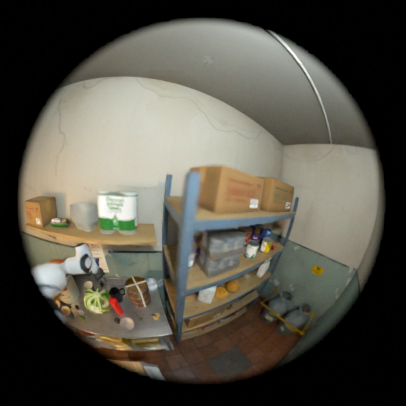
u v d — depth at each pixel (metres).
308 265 0.875
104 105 0.399
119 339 0.269
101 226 0.437
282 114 0.683
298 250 1.058
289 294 0.961
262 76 0.365
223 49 0.224
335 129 0.416
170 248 0.748
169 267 0.570
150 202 0.706
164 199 0.708
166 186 0.678
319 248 0.802
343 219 0.575
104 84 0.320
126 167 0.592
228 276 0.544
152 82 0.491
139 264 0.737
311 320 0.435
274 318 0.782
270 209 0.658
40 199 0.208
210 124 0.772
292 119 0.683
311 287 0.720
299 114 0.567
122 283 0.652
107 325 0.248
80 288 0.381
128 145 0.566
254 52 0.193
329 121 0.395
